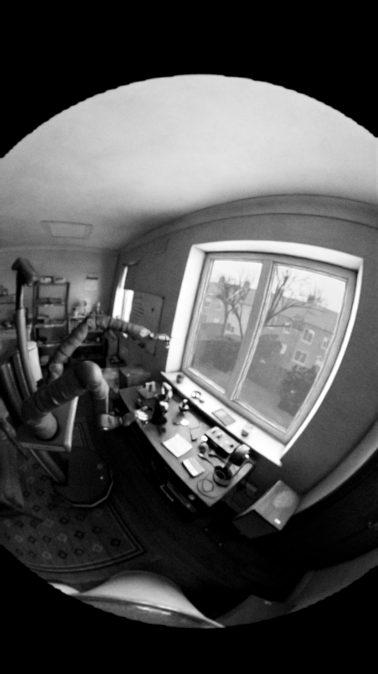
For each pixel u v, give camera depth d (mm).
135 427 1091
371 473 211
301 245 572
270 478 753
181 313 1346
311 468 569
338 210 337
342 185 187
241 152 257
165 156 321
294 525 390
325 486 414
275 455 763
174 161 363
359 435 406
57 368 631
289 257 769
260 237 716
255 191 526
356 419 434
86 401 1861
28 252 1226
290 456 676
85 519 497
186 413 1113
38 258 1454
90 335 2919
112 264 2651
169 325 1391
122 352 2441
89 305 2533
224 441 863
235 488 962
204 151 285
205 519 843
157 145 236
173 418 1030
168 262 1362
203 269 1293
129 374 1318
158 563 345
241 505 911
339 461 457
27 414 296
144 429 864
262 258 903
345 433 467
